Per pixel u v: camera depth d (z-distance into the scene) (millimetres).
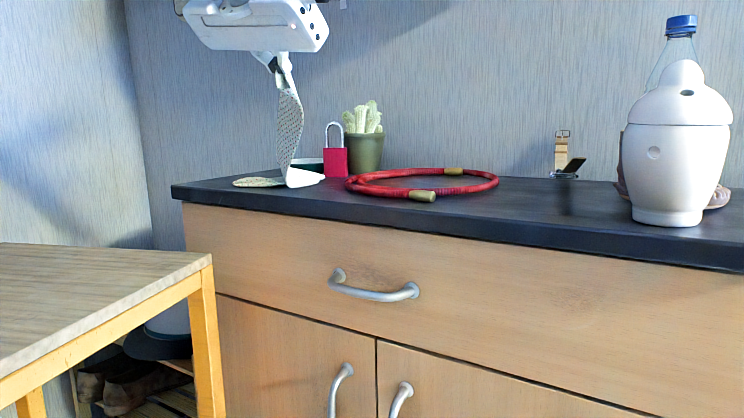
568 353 478
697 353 417
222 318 781
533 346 497
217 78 1160
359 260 603
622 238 421
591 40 708
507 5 763
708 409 421
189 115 1243
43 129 1167
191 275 647
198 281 662
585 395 485
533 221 465
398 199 598
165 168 1342
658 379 438
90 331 485
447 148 864
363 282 606
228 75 1138
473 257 516
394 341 606
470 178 773
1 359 397
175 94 1259
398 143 918
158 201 1390
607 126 717
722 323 403
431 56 849
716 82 638
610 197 581
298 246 657
